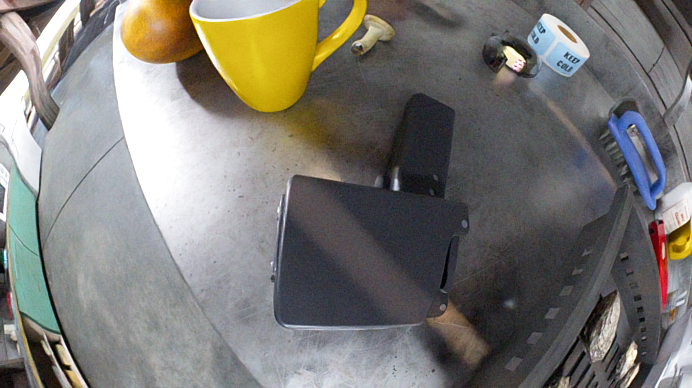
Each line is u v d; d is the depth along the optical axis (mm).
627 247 169
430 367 161
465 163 219
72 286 749
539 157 235
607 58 281
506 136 237
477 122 237
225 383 791
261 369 148
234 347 151
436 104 200
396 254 126
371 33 239
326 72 236
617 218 144
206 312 156
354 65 243
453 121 203
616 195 167
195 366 793
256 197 188
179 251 167
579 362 163
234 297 163
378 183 172
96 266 835
